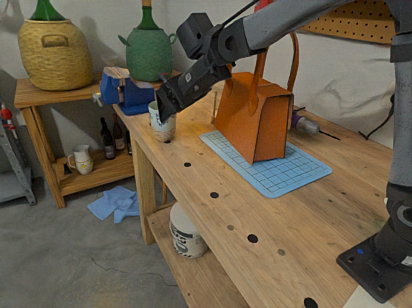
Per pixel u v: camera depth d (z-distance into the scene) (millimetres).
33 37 1136
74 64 1245
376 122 716
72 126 1770
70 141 1817
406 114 293
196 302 899
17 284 1165
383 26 626
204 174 559
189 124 770
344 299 337
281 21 349
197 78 500
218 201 487
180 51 1672
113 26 1582
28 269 1228
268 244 407
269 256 388
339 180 560
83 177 1646
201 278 976
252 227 436
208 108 884
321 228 440
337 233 432
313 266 377
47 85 1251
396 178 326
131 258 1301
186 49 493
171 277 1223
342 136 743
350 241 419
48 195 1670
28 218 1498
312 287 349
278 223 446
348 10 688
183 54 1645
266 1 850
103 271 1235
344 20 703
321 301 334
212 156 622
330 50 782
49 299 1114
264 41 380
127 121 807
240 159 611
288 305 328
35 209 1561
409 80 279
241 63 1164
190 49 485
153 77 1455
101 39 1585
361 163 623
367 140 728
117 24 1588
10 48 1382
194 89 504
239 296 923
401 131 303
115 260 1288
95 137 1900
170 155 619
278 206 482
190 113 841
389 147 702
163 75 1480
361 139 732
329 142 708
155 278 1216
